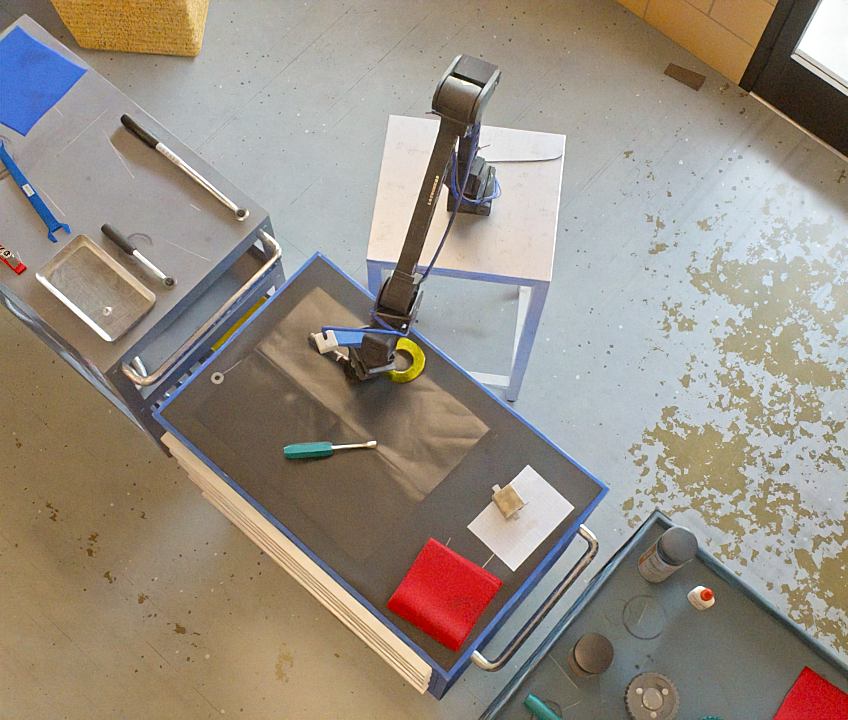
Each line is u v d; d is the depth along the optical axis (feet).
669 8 11.937
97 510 10.485
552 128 11.909
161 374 8.063
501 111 11.978
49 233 8.313
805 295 11.257
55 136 8.627
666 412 10.831
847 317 11.177
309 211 11.562
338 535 7.508
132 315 8.083
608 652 6.984
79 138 8.622
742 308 11.207
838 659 7.212
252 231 8.365
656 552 6.959
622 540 10.404
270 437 7.740
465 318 11.160
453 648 7.217
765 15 11.027
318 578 7.524
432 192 6.848
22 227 8.361
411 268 7.071
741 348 11.060
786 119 11.956
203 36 12.290
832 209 11.590
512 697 7.220
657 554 6.950
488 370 10.973
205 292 9.396
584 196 11.632
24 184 8.456
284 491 7.609
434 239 8.289
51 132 8.639
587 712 7.191
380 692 9.933
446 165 6.768
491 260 8.232
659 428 10.776
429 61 12.190
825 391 10.910
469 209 8.309
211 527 10.434
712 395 10.892
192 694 9.923
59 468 10.622
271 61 12.183
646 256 11.400
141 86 12.069
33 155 8.570
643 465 10.650
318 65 12.167
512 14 12.404
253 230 8.367
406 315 7.151
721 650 7.326
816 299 11.243
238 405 7.818
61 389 10.892
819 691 7.213
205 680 9.964
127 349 8.032
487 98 6.693
